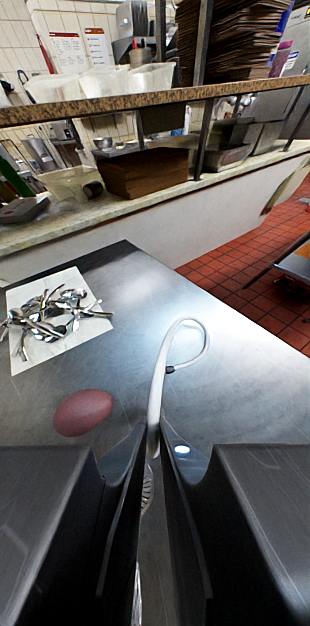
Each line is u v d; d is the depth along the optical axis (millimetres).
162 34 460
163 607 126
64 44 1266
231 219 1303
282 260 907
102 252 464
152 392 90
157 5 423
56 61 1307
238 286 1283
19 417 218
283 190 1278
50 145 3001
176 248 1191
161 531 149
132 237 838
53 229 576
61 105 324
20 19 1983
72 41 1274
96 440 195
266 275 1332
